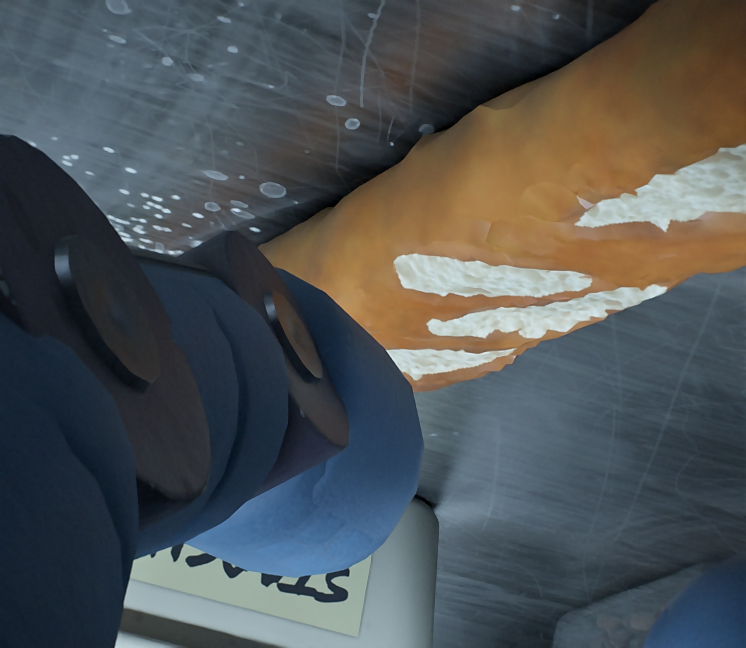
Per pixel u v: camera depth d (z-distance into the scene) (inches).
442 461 15.39
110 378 2.35
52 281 2.32
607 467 14.54
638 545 16.78
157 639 14.84
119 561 2.03
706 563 16.90
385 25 8.35
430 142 8.94
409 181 8.93
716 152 7.15
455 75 8.67
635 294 8.64
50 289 2.30
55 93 9.82
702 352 11.59
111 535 2.01
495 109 8.32
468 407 13.76
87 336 2.34
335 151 9.79
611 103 7.43
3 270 2.17
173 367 2.68
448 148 8.60
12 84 9.82
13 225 2.29
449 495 16.45
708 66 6.90
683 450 13.68
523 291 8.83
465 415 13.97
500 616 21.46
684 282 10.55
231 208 10.88
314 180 10.22
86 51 9.25
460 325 9.38
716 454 13.61
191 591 15.25
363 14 8.29
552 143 7.84
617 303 8.86
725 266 8.09
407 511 16.41
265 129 9.70
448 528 17.70
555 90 7.87
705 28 6.93
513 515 16.67
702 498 14.83
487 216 8.36
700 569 17.17
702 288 10.58
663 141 7.22
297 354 3.68
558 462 14.69
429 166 8.76
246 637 15.26
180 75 9.29
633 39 7.38
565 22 7.99
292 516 3.99
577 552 17.55
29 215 2.38
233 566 15.49
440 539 18.23
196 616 15.19
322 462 3.95
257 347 3.30
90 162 10.65
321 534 4.19
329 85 9.05
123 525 2.11
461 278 8.86
